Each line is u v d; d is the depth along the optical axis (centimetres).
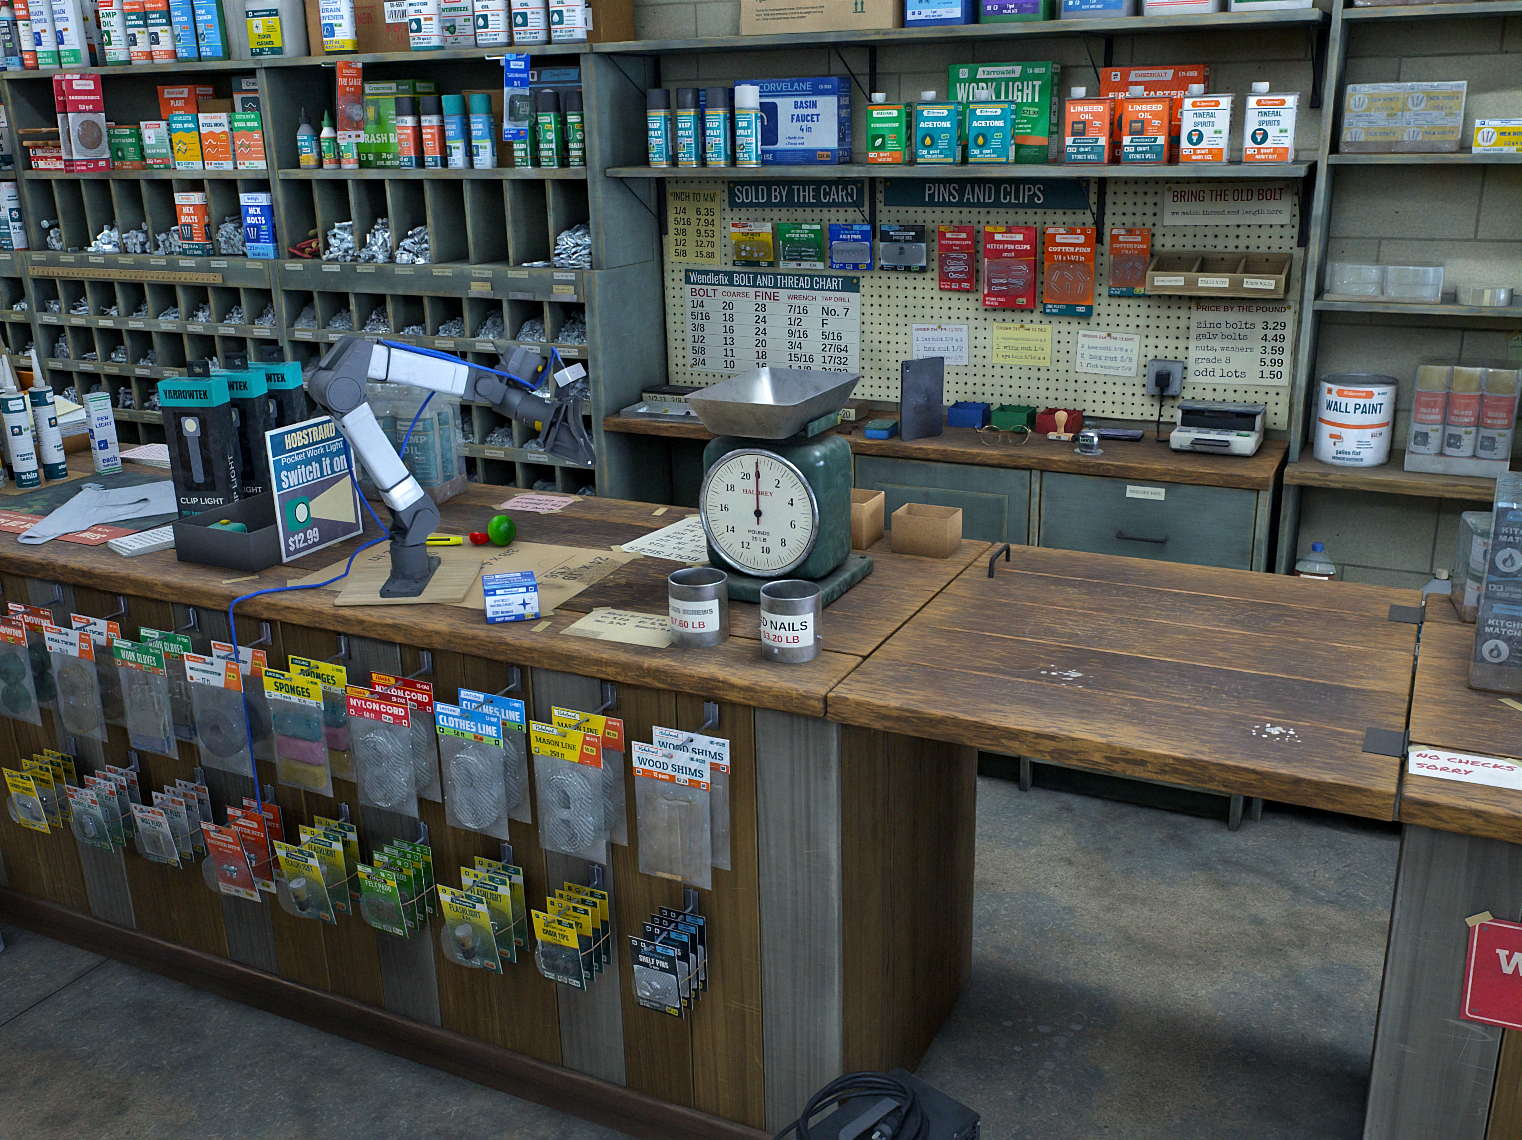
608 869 234.6
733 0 383.1
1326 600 229.7
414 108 405.8
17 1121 256.1
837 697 196.3
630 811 228.5
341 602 236.6
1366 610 224.8
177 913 291.7
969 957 289.9
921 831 249.9
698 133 371.5
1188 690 195.5
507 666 231.1
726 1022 232.9
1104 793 367.0
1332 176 323.9
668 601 236.0
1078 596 234.1
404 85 412.3
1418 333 332.2
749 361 410.3
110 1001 290.7
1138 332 358.6
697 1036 236.7
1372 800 167.2
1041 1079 261.3
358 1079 265.4
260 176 432.4
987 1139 246.4
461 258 424.0
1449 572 344.7
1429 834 172.4
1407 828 173.4
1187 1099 255.2
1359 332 337.8
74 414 356.5
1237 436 335.6
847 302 391.3
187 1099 260.9
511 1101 258.5
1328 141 307.1
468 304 407.3
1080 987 288.4
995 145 335.5
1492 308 302.5
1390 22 316.2
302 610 238.6
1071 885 326.3
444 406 300.5
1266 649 209.6
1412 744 177.8
